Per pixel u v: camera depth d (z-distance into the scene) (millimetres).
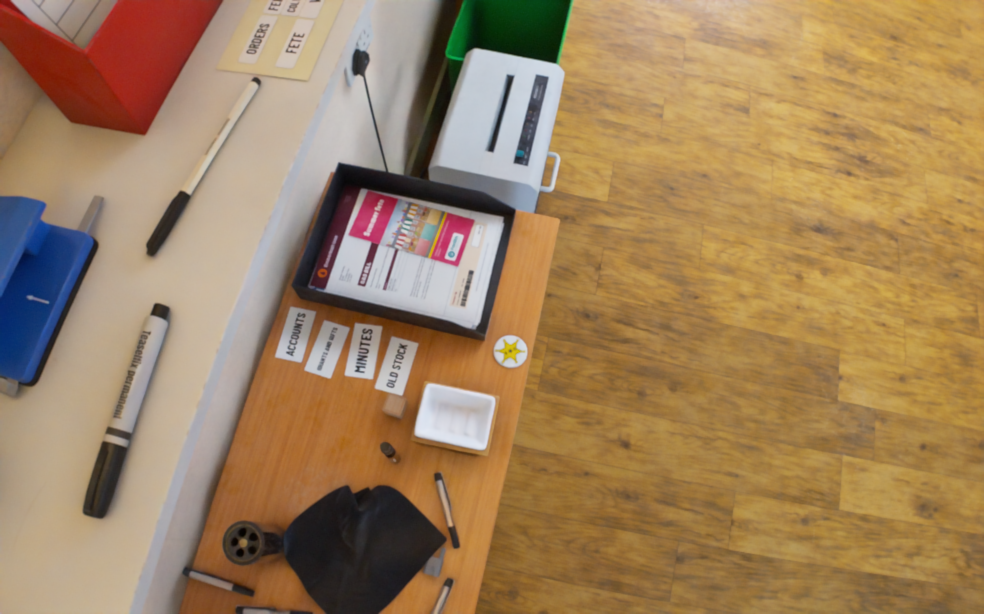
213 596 897
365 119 1389
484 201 1136
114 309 400
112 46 389
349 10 506
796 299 1910
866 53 2343
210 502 992
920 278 1958
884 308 1910
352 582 916
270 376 1033
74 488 355
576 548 1615
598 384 1787
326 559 924
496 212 1160
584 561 1603
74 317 397
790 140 2145
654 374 1803
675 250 1957
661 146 2106
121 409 360
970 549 1623
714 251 1962
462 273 1103
